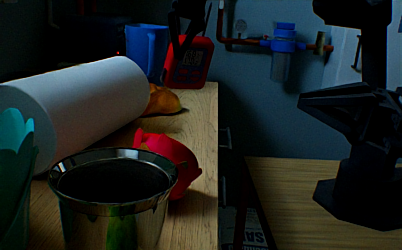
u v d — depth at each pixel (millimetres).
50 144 499
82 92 561
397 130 346
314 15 1709
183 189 480
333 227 752
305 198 855
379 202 778
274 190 880
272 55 1767
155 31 982
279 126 1883
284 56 1642
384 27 661
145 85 726
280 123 1878
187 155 472
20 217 361
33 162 366
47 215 449
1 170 317
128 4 1732
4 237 333
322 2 630
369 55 717
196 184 546
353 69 1573
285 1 1696
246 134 1904
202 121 818
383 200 780
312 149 1913
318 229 741
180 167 459
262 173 962
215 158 638
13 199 341
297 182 927
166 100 834
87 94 568
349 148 1902
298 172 982
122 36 1390
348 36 1532
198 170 484
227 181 1992
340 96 401
